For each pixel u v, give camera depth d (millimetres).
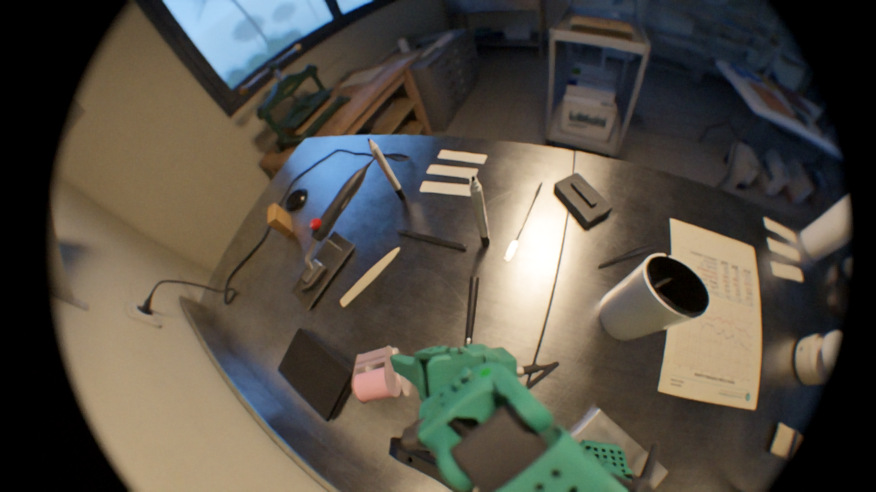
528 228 401
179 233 866
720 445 157
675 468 170
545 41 2607
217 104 879
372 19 1608
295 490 182
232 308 475
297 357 360
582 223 379
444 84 1745
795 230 231
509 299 352
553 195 420
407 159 530
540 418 81
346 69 1607
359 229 486
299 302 435
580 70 1442
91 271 203
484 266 387
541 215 407
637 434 215
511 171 469
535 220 405
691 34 1553
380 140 630
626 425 226
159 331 283
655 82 1880
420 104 1731
